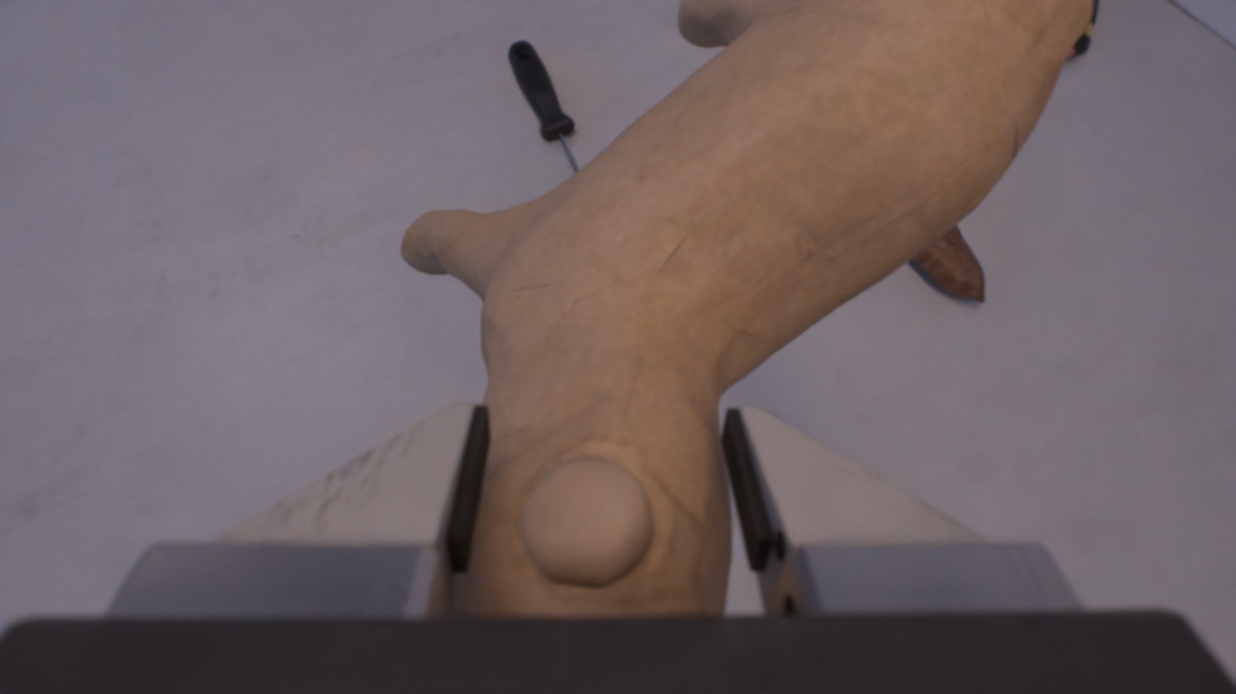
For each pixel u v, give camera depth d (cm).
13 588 40.3
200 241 48.6
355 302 48.5
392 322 48.4
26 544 41.1
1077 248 57.5
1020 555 7.4
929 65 11.8
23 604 40.1
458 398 47.2
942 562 7.3
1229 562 49.9
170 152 50.6
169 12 54.5
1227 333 56.5
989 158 12.8
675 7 60.8
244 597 6.5
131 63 52.6
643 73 58.0
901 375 51.7
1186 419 53.4
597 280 13.0
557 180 53.6
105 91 51.6
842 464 9.1
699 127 13.3
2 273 46.2
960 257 51.9
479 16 57.9
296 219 50.0
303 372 46.5
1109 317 55.6
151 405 44.6
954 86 11.9
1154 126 63.1
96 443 43.4
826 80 12.2
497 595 9.0
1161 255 58.3
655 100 57.2
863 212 12.8
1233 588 49.3
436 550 7.6
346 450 45.2
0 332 44.9
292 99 53.2
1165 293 57.1
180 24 54.3
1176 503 51.0
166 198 49.4
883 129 12.1
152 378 45.2
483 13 58.1
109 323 46.0
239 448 44.4
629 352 11.6
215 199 49.8
